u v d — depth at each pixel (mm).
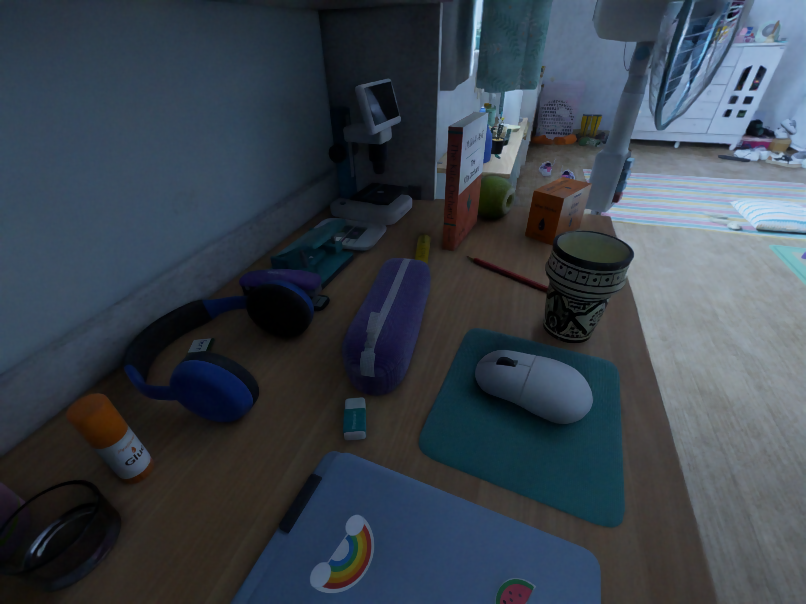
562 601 224
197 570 260
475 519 263
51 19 327
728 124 3612
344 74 731
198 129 488
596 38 3885
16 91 314
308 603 226
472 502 293
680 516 282
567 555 244
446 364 416
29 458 333
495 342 440
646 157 3619
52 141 343
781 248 2089
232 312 504
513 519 265
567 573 235
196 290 509
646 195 2793
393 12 647
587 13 3799
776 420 1191
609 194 919
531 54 857
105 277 409
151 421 363
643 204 2643
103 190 392
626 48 3851
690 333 1537
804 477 1040
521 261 597
